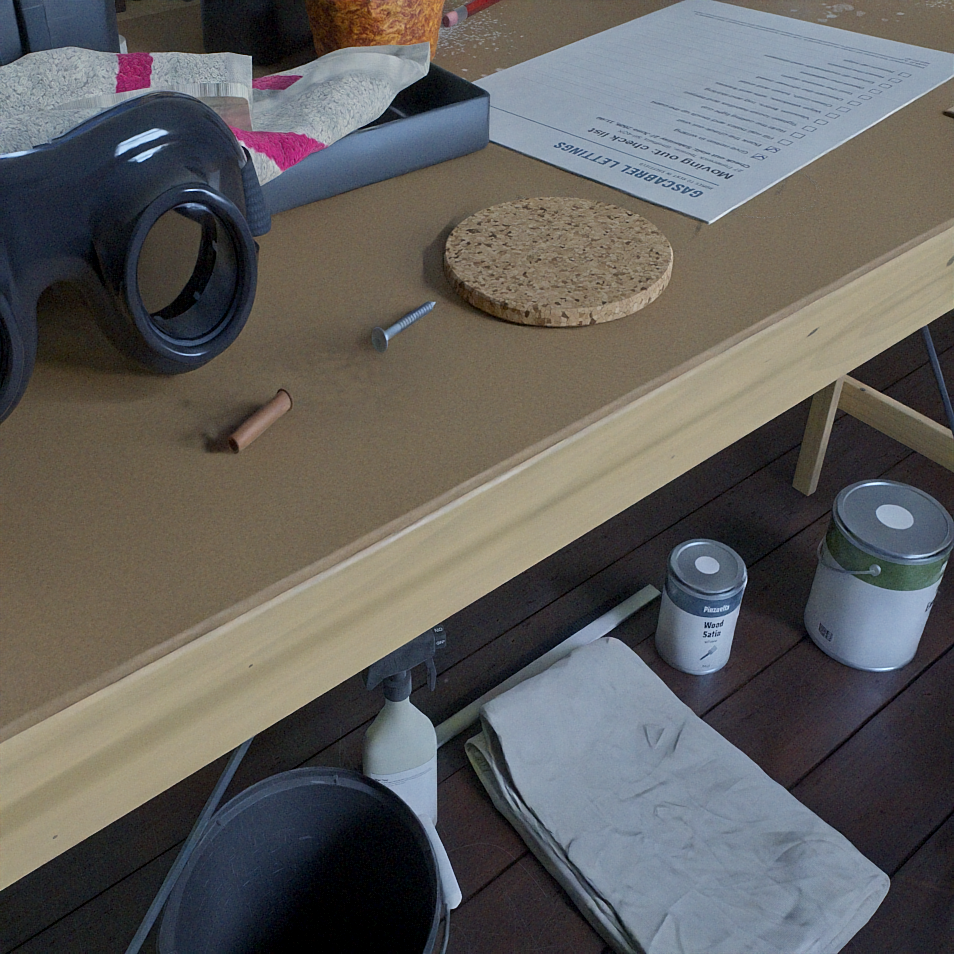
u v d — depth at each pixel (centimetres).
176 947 81.7
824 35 62.4
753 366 38.0
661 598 144.8
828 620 133.8
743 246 41.6
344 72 45.0
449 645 139.0
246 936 96.5
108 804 27.0
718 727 127.3
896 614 127.7
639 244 40.3
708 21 65.3
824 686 131.8
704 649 131.2
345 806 93.3
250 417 32.0
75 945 108.0
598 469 34.6
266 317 38.4
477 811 118.8
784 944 100.9
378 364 35.7
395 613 31.1
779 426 175.3
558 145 50.2
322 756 125.3
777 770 122.2
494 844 115.4
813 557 150.3
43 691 24.6
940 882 110.9
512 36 64.5
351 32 55.3
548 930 107.6
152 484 30.8
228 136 33.1
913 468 165.4
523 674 133.7
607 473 35.1
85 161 29.7
